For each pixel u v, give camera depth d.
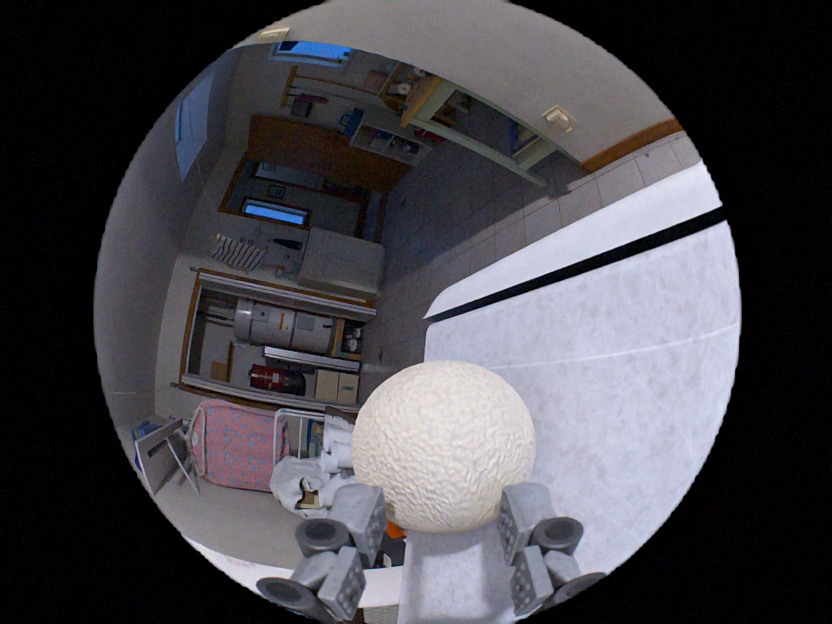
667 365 0.076
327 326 3.554
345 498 0.071
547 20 0.418
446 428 0.091
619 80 0.583
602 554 0.066
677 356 0.073
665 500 0.054
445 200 2.499
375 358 3.262
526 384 0.138
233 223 3.088
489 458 0.088
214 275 2.719
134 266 1.566
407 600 0.168
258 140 2.950
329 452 0.940
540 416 0.125
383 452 0.093
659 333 0.083
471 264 1.989
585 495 0.091
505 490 0.075
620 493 0.077
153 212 1.692
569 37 0.478
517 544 0.056
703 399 0.057
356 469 0.103
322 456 0.970
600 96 0.730
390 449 0.092
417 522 0.089
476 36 0.627
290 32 0.552
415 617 0.147
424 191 2.954
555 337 0.129
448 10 0.511
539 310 0.141
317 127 2.876
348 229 5.145
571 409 0.111
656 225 0.086
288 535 1.036
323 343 3.656
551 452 0.114
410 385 0.106
